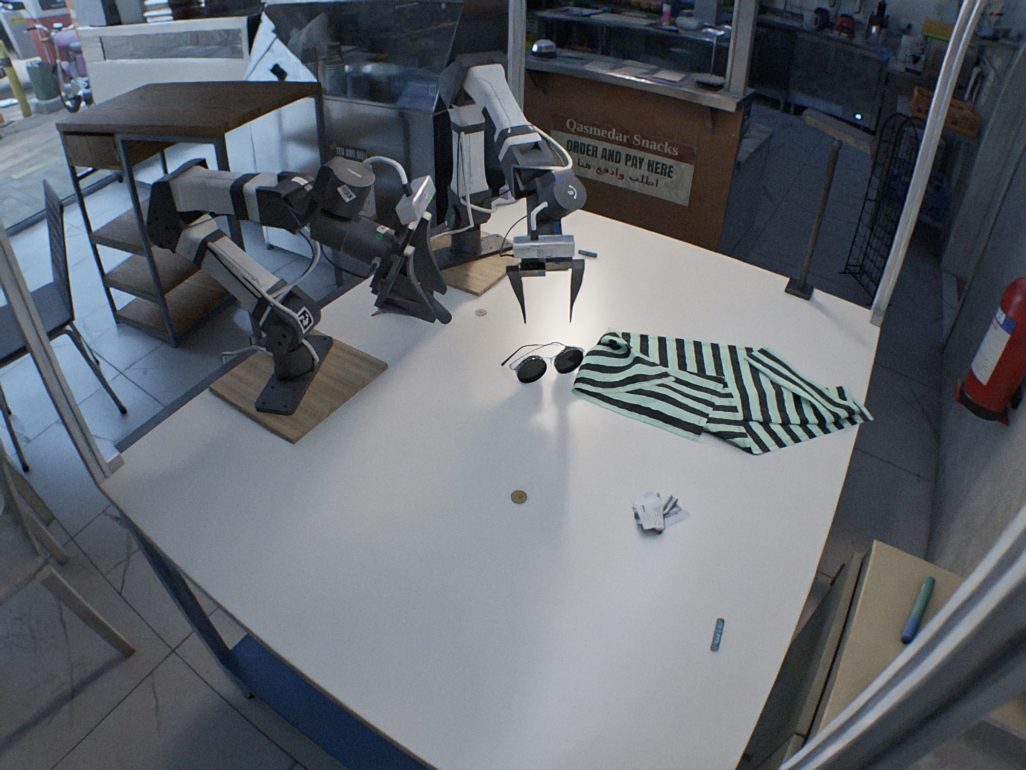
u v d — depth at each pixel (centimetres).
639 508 87.0
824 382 110.7
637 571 80.8
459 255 135.4
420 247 90.5
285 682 123.0
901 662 20.9
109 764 121.7
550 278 134.1
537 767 61.3
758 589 78.3
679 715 65.6
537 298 128.1
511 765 61.4
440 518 86.8
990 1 299.4
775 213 358.1
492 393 106.4
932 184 378.8
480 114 115.7
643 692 68.0
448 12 537.6
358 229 83.5
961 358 218.3
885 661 75.1
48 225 193.1
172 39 362.3
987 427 158.1
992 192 278.0
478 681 69.1
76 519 177.8
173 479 89.9
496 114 103.4
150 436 96.5
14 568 114.5
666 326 122.1
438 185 230.5
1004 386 133.3
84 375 232.9
